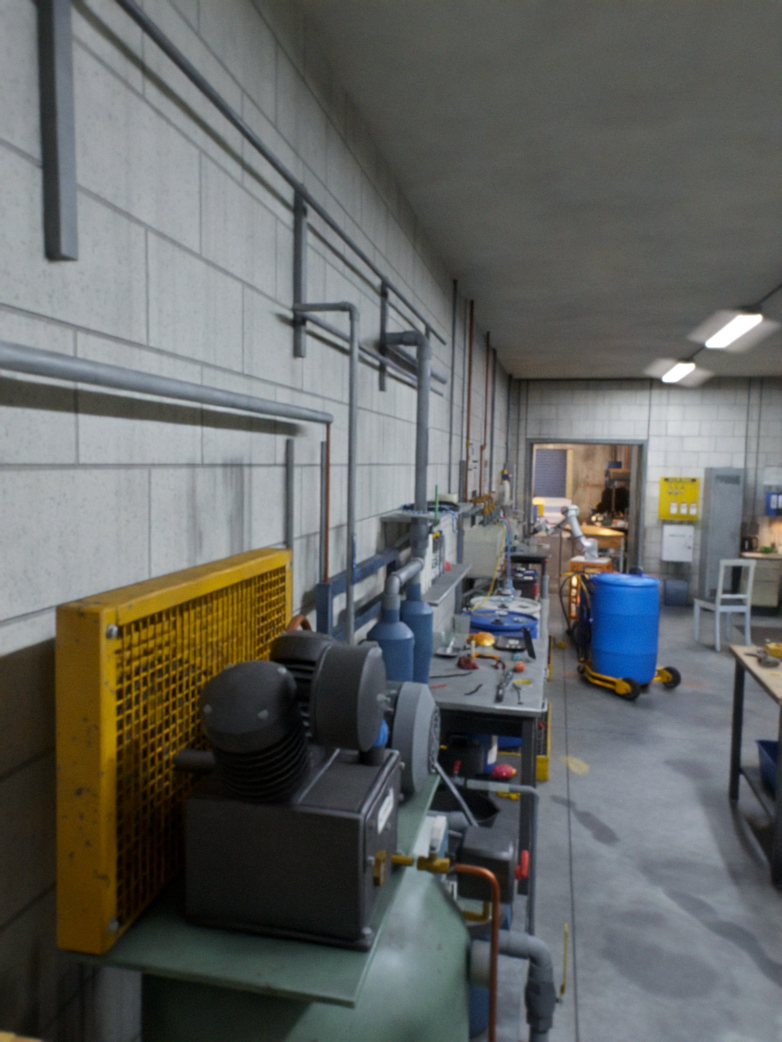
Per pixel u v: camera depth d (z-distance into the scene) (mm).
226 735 888
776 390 9798
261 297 1808
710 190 3239
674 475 10136
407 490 3656
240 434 1717
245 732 883
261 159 1782
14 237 999
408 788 1314
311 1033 984
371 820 943
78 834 918
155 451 1359
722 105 2485
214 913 978
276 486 1948
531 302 5515
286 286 1967
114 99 1207
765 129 2658
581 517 18943
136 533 1308
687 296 5250
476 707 3059
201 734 1156
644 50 2164
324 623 2144
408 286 3498
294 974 897
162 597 1022
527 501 10708
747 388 9868
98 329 1182
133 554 1301
